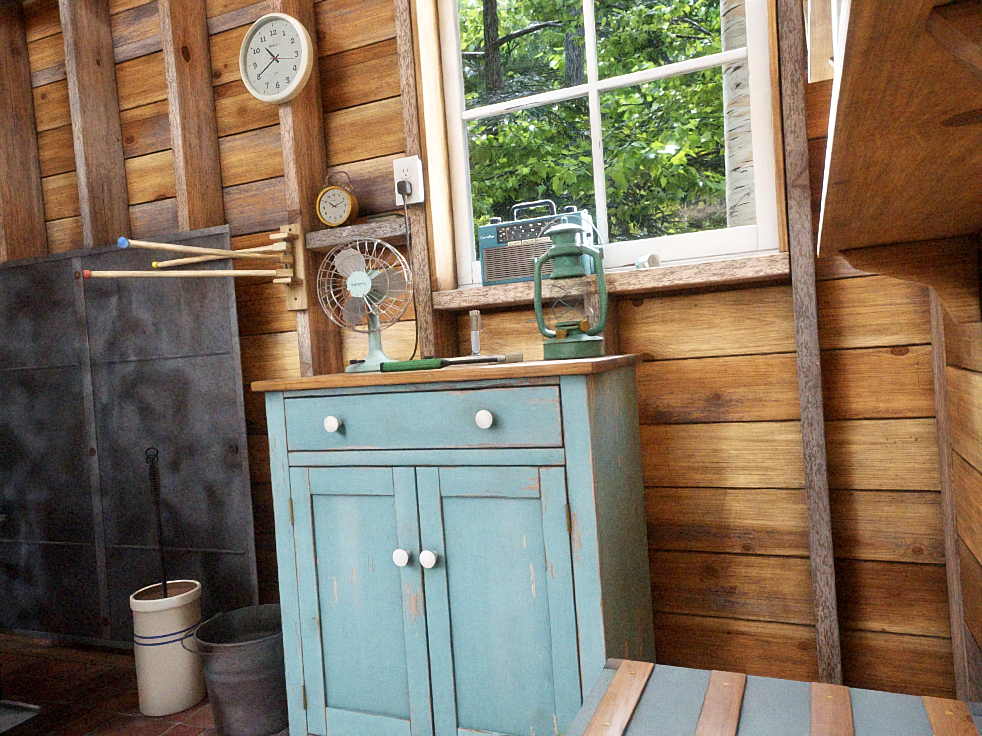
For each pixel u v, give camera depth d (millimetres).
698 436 1753
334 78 2116
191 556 2192
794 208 1508
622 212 5737
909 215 843
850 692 919
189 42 2219
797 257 1510
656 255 1664
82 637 2391
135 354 2244
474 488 1383
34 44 2605
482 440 1371
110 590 2336
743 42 2822
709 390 1738
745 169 2856
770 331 1677
